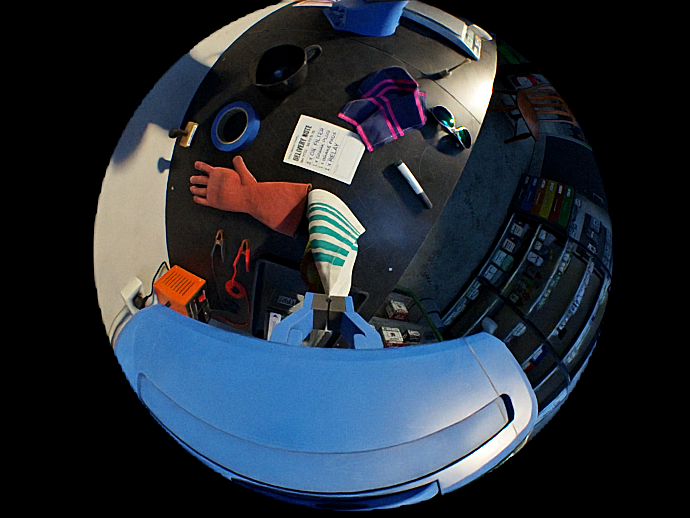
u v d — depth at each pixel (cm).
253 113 19.8
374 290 44.9
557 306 70.1
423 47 15.4
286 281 39.3
